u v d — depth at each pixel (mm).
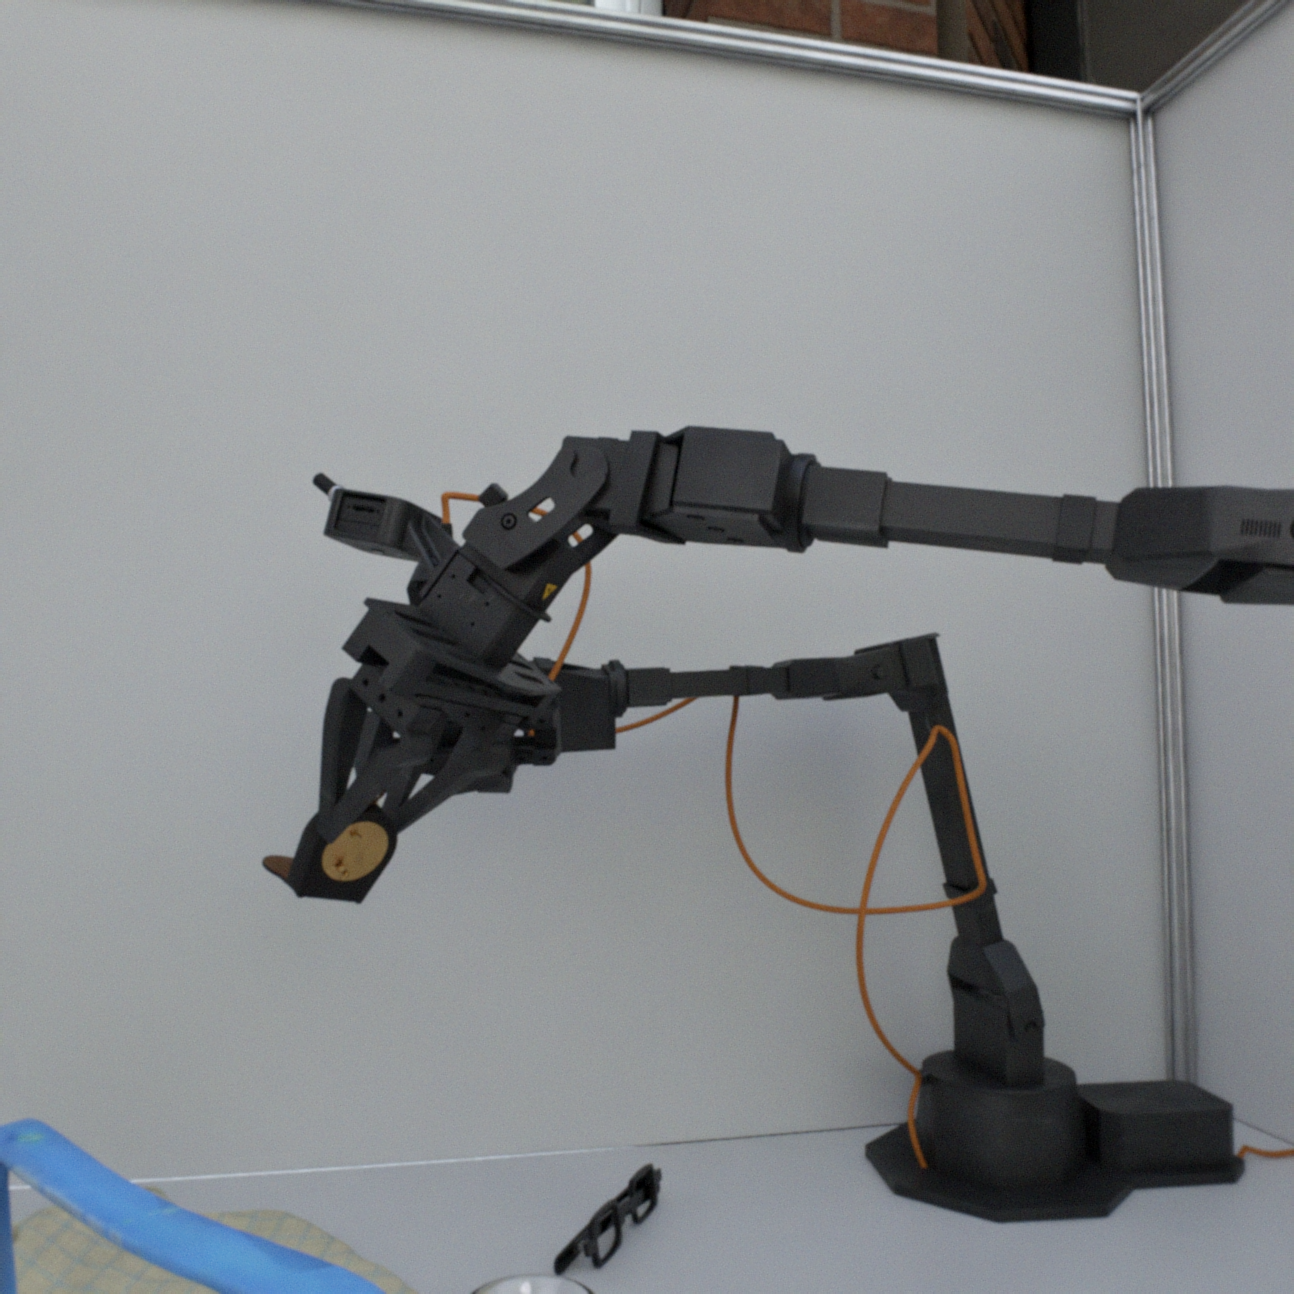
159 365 930
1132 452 1135
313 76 980
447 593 545
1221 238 1059
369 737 677
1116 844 1092
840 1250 760
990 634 1080
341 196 977
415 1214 817
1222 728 1049
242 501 936
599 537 567
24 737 882
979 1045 909
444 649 501
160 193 942
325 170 975
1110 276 1148
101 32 942
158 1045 884
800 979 1008
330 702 517
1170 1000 1082
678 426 1028
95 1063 872
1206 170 1080
